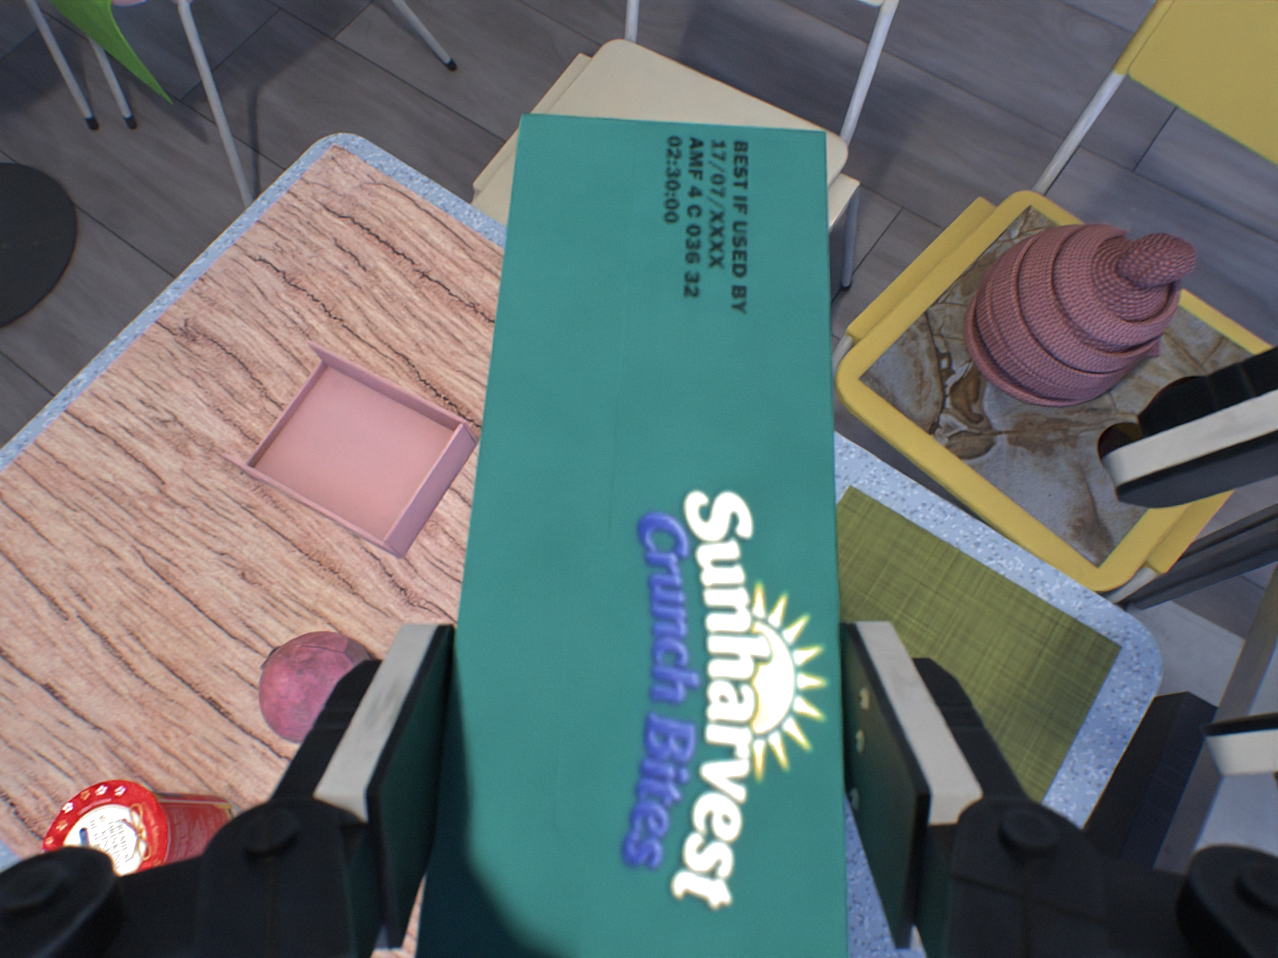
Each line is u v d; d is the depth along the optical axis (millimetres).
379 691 103
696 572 122
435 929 106
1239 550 921
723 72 1702
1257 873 73
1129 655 571
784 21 1737
